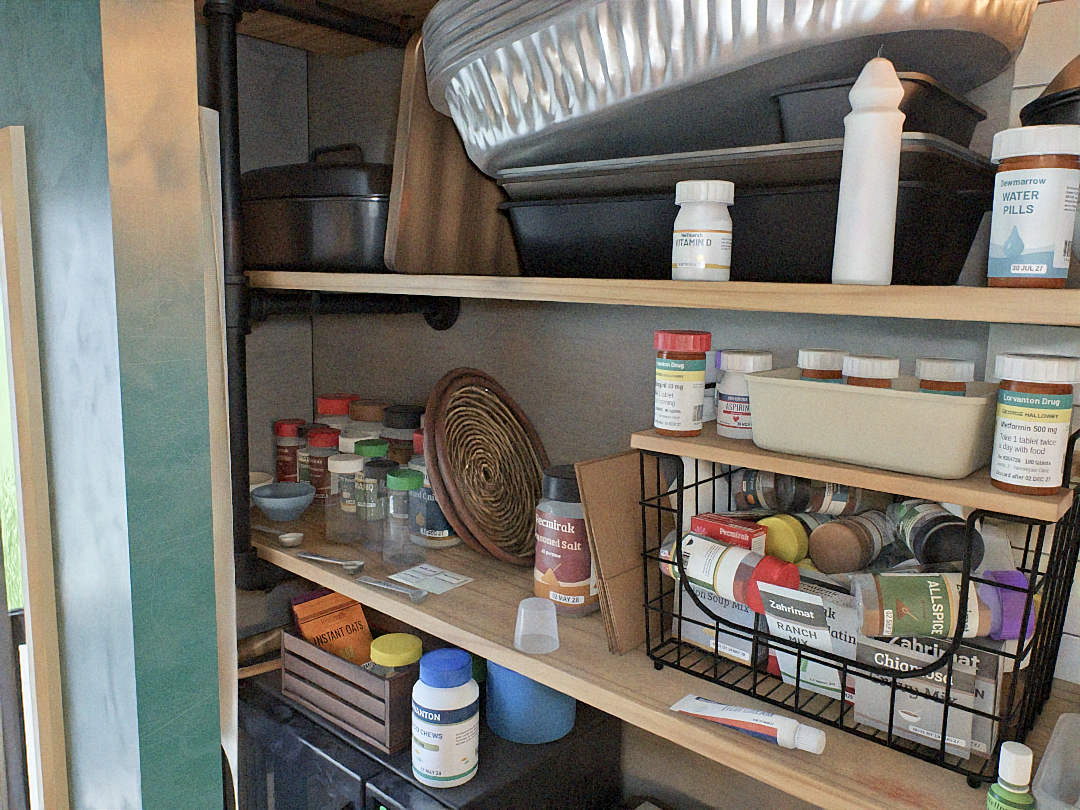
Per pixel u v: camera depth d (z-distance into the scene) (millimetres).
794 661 649
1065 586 623
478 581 916
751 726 610
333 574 928
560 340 1065
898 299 499
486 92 695
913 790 555
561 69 644
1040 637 580
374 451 1108
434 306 1179
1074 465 622
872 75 508
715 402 782
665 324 958
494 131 704
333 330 1389
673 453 677
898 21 512
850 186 519
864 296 512
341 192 949
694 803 995
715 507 854
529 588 899
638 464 818
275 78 1325
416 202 856
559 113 656
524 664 740
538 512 836
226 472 602
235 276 943
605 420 1029
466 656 862
